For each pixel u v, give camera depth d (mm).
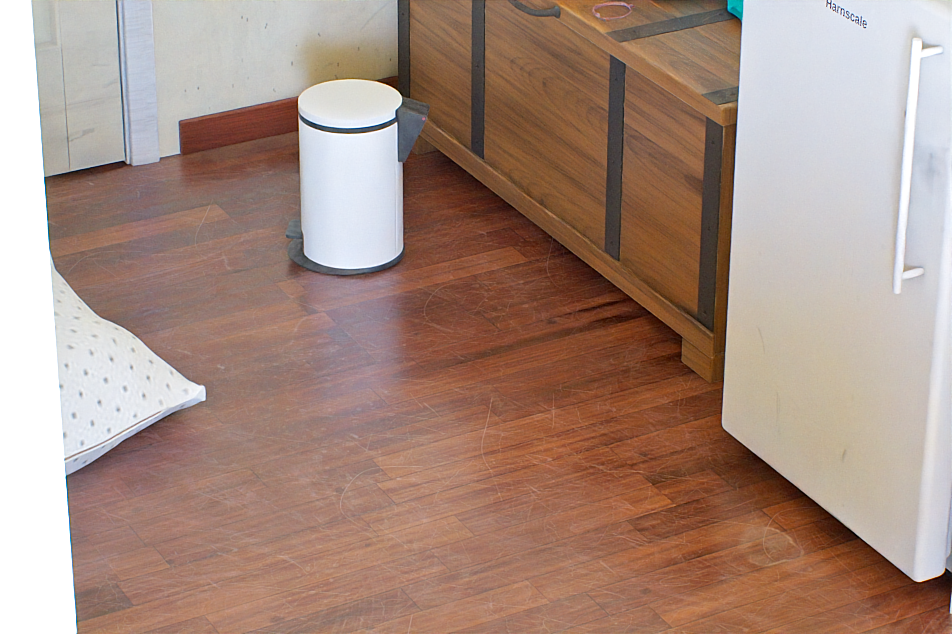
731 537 3926
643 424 4205
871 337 3708
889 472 3741
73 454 3998
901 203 3504
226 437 4165
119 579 3823
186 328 4470
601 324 4489
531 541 3914
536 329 4472
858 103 3616
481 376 4334
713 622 3738
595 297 4572
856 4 3572
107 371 4070
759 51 3796
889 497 3754
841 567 3859
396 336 4449
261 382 4314
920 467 3674
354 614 3751
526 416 4225
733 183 4181
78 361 4039
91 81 4922
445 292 4585
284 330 4465
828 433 3854
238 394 4281
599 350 4411
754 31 3796
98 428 4034
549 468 4090
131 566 3852
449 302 4554
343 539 3916
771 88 3790
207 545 3901
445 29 4863
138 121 4983
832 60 3647
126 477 4062
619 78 4361
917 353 3622
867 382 3740
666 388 4304
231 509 3985
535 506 3996
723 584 3820
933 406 3623
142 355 4150
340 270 4639
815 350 3836
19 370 1827
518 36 4631
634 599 3786
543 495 4023
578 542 3912
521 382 4318
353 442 4154
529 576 3835
